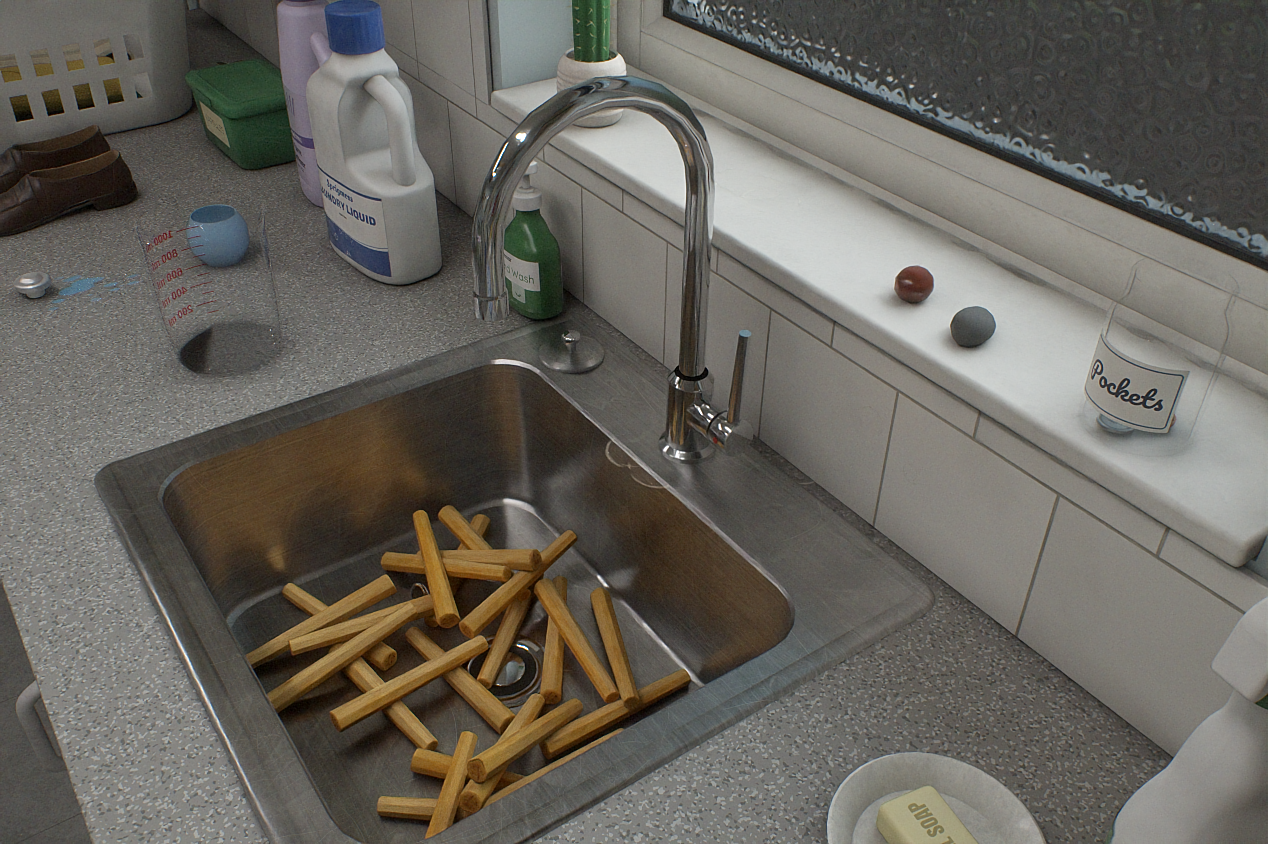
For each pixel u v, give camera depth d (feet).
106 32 5.035
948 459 2.768
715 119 3.874
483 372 3.767
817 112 3.501
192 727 2.537
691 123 2.722
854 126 3.395
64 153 4.779
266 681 3.363
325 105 3.923
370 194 3.964
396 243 4.059
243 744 2.484
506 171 2.492
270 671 3.395
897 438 2.898
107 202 4.648
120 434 3.419
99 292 4.112
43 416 3.489
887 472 2.977
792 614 2.836
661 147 3.670
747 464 3.318
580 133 3.760
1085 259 2.869
